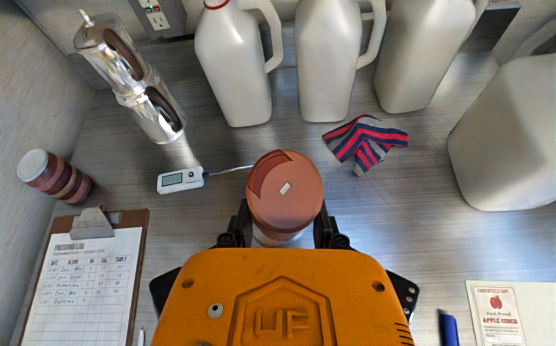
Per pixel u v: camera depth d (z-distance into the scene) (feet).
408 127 1.640
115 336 1.335
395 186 1.494
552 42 1.868
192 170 1.644
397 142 1.585
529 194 1.371
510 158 1.469
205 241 1.504
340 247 0.490
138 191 1.700
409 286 0.434
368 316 0.305
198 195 1.632
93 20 1.181
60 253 1.574
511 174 1.430
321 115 1.761
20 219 1.598
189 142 1.809
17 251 1.566
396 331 0.290
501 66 2.083
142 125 1.664
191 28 1.821
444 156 1.529
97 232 1.565
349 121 1.714
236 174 1.659
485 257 1.276
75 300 1.440
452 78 1.753
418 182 1.486
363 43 1.786
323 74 1.908
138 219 1.605
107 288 1.448
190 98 1.979
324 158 1.627
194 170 1.642
